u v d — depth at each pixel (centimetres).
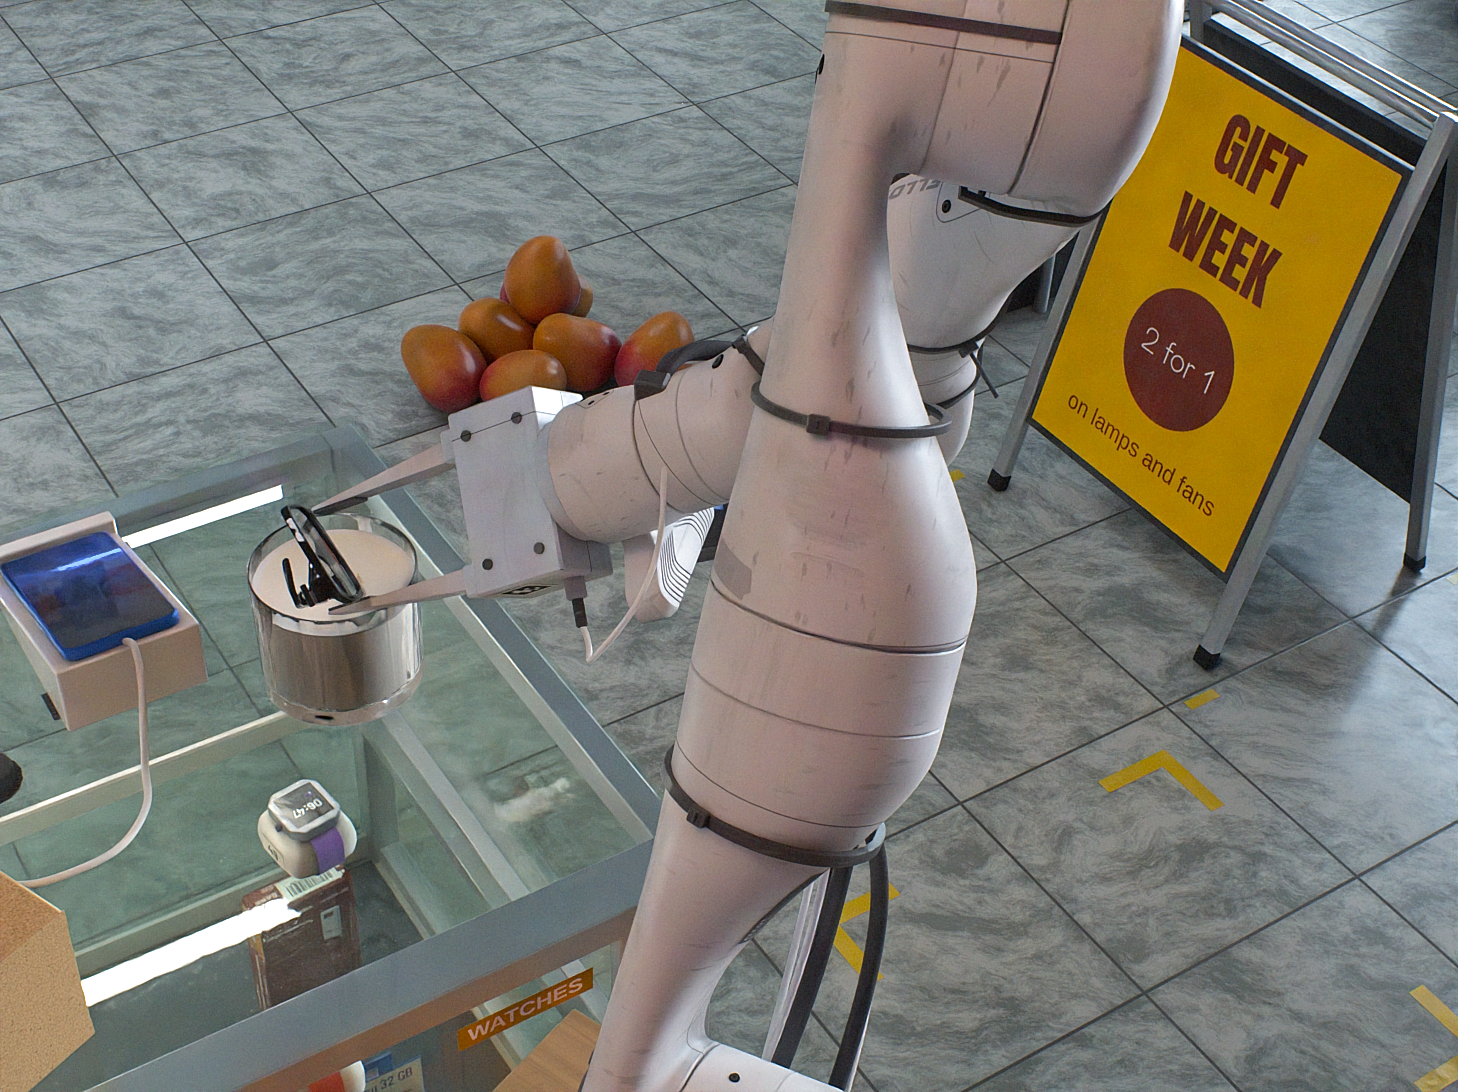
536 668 132.5
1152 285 271.9
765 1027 226.8
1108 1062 224.6
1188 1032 228.0
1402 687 272.0
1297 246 252.3
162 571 282.0
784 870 71.3
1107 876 245.1
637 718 263.0
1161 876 245.4
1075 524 296.1
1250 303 259.2
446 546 141.5
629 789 124.6
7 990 101.3
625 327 331.1
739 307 336.6
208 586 279.9
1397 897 244.0
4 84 386.9
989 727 263.8
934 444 69.8
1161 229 269.5
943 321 81.4
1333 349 249.8
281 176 364.2
